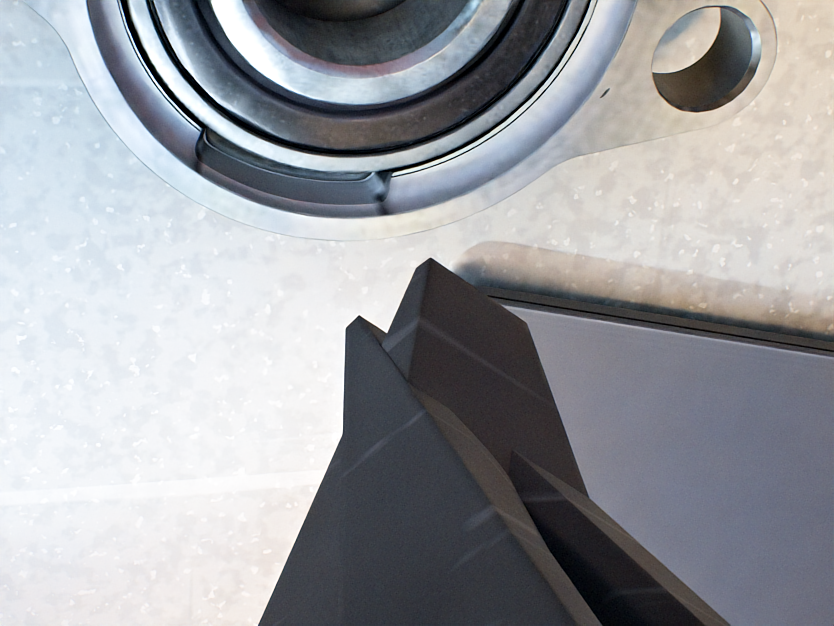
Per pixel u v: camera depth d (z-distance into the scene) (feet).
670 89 0.559
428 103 0.541
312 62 0.525
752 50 0.540
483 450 0.315
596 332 0.639
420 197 0.551
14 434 0.640
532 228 0.635
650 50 0.531
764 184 0.645
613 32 0.532
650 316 0.654
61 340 0.621
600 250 0.647
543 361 0.641
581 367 0.646
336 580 0.285
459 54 0.531
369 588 0.272
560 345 0.639
